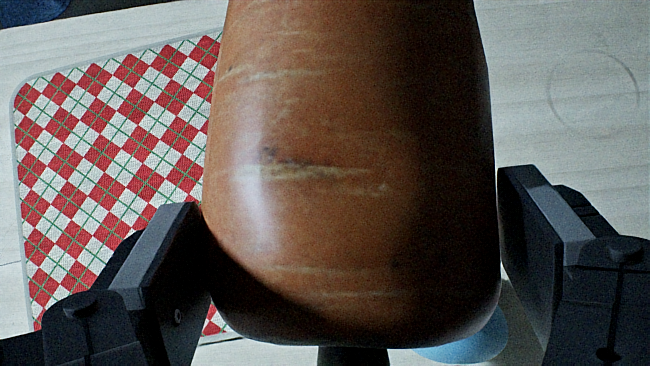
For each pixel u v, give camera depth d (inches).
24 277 18.35
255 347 17.50
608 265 3.26
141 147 19.03
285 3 4.55
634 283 3.06
